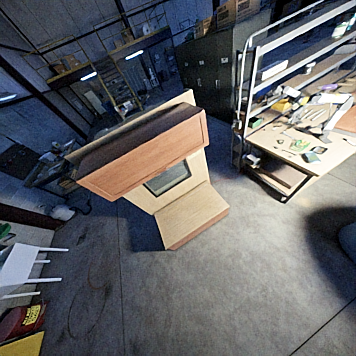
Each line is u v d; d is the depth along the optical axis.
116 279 1.808
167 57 9.664
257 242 1.577
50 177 2.907
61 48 7.572
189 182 1.819
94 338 1.470
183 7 8.798
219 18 2.295
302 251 1.399
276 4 11.179
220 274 1.490
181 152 0.954
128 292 1.660
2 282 1.505
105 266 1.980
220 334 1.206
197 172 1.751
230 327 1.215
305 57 1.346
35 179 2.950
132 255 1.960
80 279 1.969
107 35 8.048
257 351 1.086
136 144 0.775
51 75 7.490
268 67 1.311
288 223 1.604
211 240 1.752
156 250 1.896
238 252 1.572
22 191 2.702
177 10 8.757
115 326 1.481
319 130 1.394
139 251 1.966
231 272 1.471
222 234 1.758
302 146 1.328
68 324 1.638
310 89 1.923
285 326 1.123
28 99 4.401
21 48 6.126
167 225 1.703
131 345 1.342
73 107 7.114
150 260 1.831
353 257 1.215
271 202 1.829
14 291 1.893
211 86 3.249
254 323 1.186
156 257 1.832
